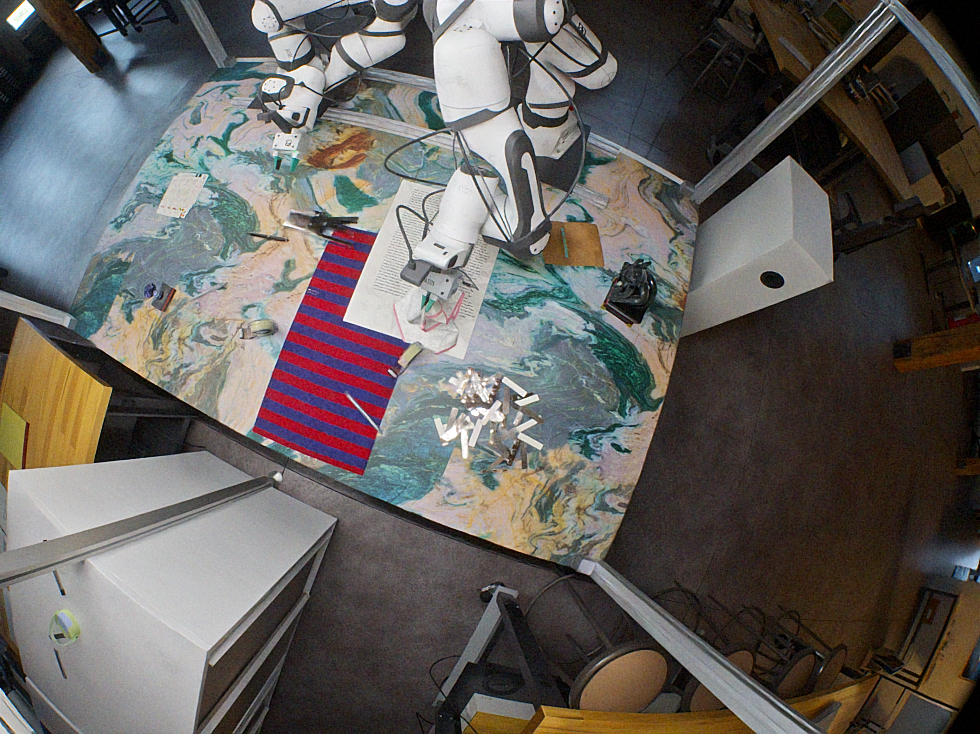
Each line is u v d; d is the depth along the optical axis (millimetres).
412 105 944
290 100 736
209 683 576
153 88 1883
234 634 621
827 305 1675
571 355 864
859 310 1676
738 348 1642
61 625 439
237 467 1591
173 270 894
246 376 862
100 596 481
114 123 1855
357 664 1488
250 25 1936
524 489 832
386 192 910
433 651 1497
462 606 1523
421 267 580
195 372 863
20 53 1684
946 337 951
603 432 845
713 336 1649
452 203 593
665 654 798
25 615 462
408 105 944
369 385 854
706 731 549
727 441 1591
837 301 1680
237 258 894
